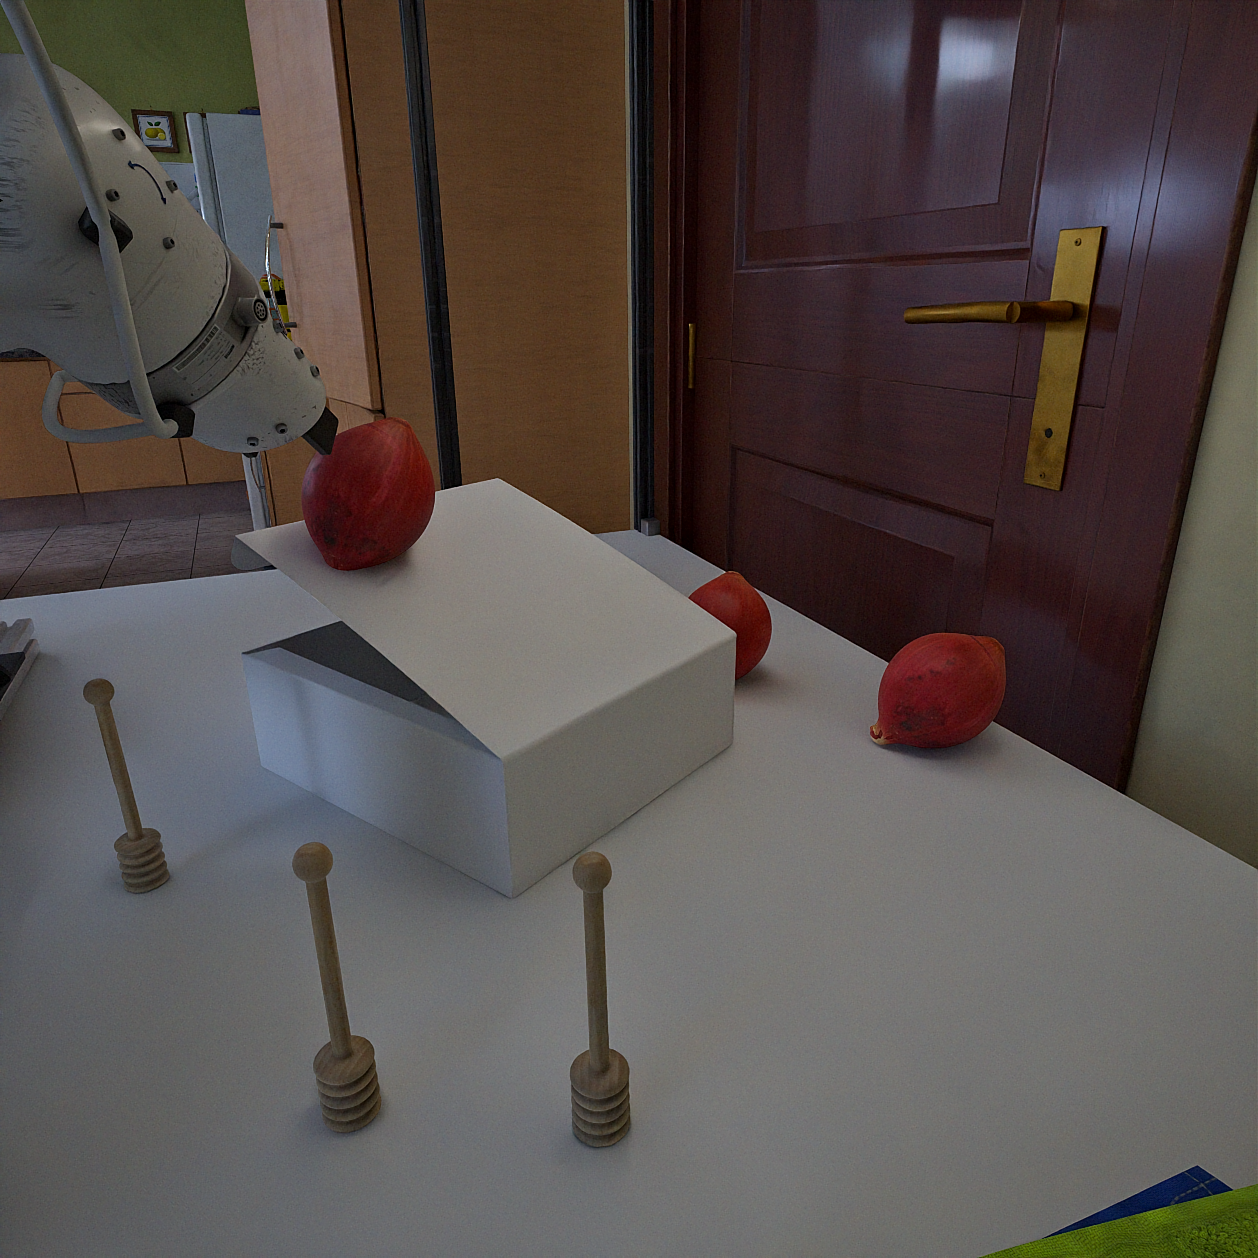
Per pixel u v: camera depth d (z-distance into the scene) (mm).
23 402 4326
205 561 3961
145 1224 282
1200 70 561
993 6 738
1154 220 603
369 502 465
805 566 1122
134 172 294
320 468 468
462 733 430
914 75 830
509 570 535
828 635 761
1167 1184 281
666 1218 283
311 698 494
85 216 276
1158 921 413
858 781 534
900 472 928
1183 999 368
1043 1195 289
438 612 480
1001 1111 318
